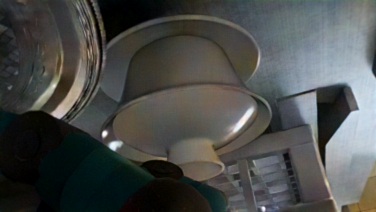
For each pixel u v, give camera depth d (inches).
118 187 3.03
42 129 3.40
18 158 3.35
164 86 7.53
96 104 12.50
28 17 7.47
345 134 16.40
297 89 13.46
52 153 3.28
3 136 3.49
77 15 7.13
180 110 7.80
